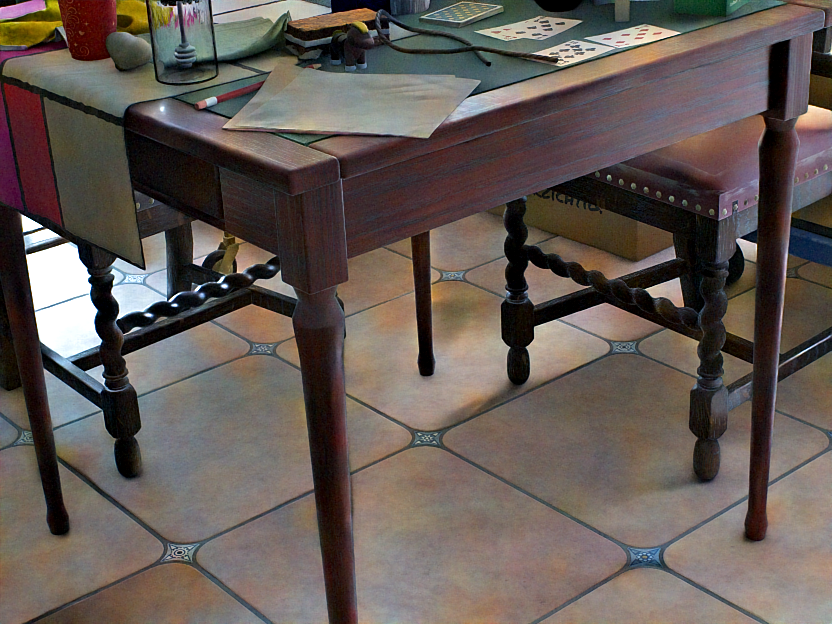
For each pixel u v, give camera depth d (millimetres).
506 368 2472
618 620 1828
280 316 2708
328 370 1357
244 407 2389
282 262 1330
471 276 2836
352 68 1495
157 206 2097
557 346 2539
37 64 1568
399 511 2081
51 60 1586
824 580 1884
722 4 1627
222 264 2805
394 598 1892
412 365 2499
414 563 1962
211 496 2142
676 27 1597
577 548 1976
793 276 2764
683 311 2054
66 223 1584
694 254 2537
